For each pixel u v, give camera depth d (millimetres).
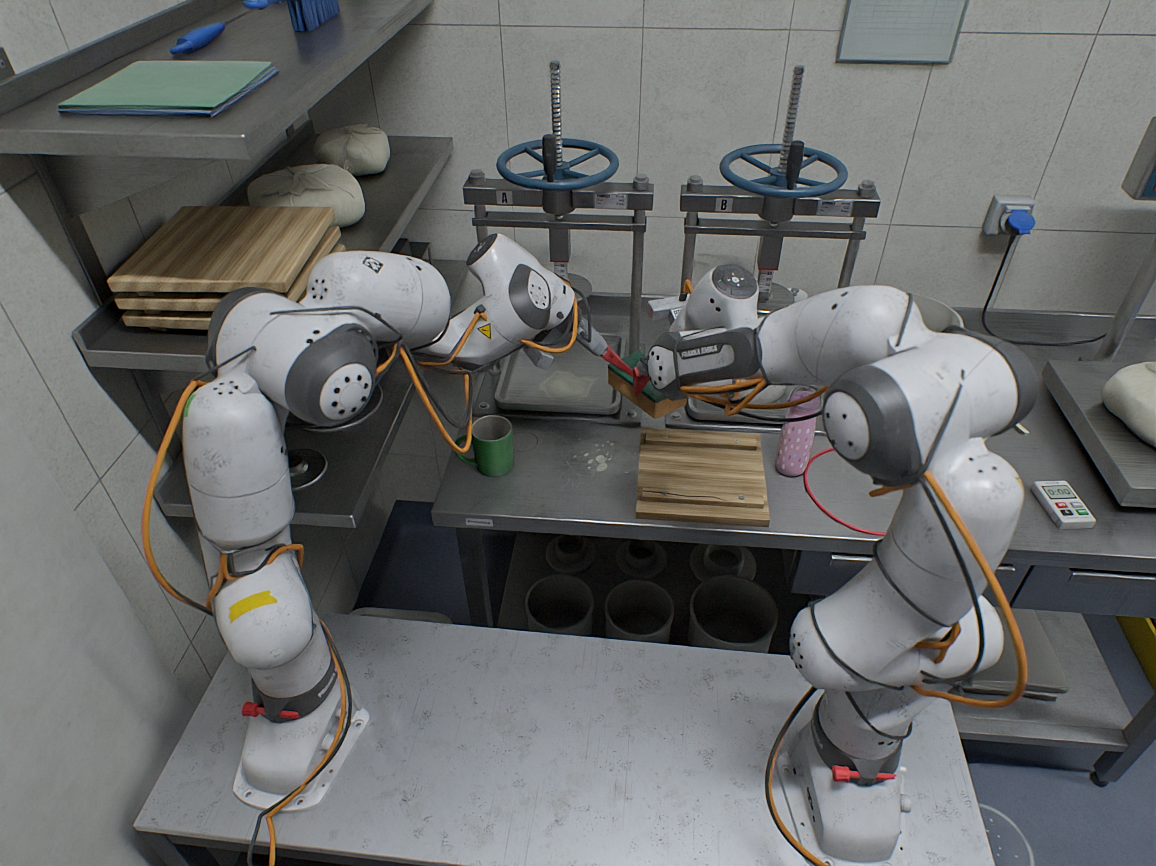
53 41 990
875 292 801
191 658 1379
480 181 1447
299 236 1121
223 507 869
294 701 1099
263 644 915
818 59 1548
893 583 813
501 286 1156
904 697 956
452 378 2154
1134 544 1352
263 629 913
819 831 1053
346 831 1091
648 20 1532
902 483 743
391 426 1397
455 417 2245
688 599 2079
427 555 2466
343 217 1322
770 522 1398
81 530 1013
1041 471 1497
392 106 1688
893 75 1553
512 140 1711
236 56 1093
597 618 2034
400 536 2524
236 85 949
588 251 1866
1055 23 1469
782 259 1831
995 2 1456
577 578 1980
